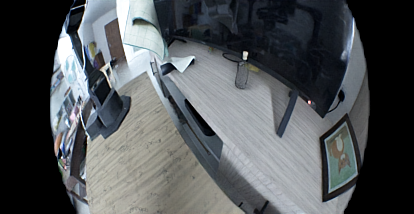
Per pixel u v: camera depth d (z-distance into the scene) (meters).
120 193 0.105
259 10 0.179
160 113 0.278
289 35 0.149
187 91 0.296
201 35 0.416
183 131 0.805
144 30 0.267
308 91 0.154
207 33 0.380
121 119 0.242
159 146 0.208
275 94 0.290
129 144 0.198
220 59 0.469
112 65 2.916
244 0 0.194
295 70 0.172
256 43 0.238
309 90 0.150
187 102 0.530
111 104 0.214
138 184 0.137
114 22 2.255
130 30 0.226
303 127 0.191
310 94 0.150
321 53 0.090
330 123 0.171
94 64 1.734
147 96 0.335
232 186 0.314
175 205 0.127
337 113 0.142
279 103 0.260
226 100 0.268
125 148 0.187
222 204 0.132
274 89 0.309
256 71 0.381
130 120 0.253
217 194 0.146
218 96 0.279
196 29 0.424
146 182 0.146
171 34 0.691
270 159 0.154
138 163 0.170
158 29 0.237
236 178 0.247
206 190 0.151
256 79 0.348
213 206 0.130
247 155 0.166
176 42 0.817
